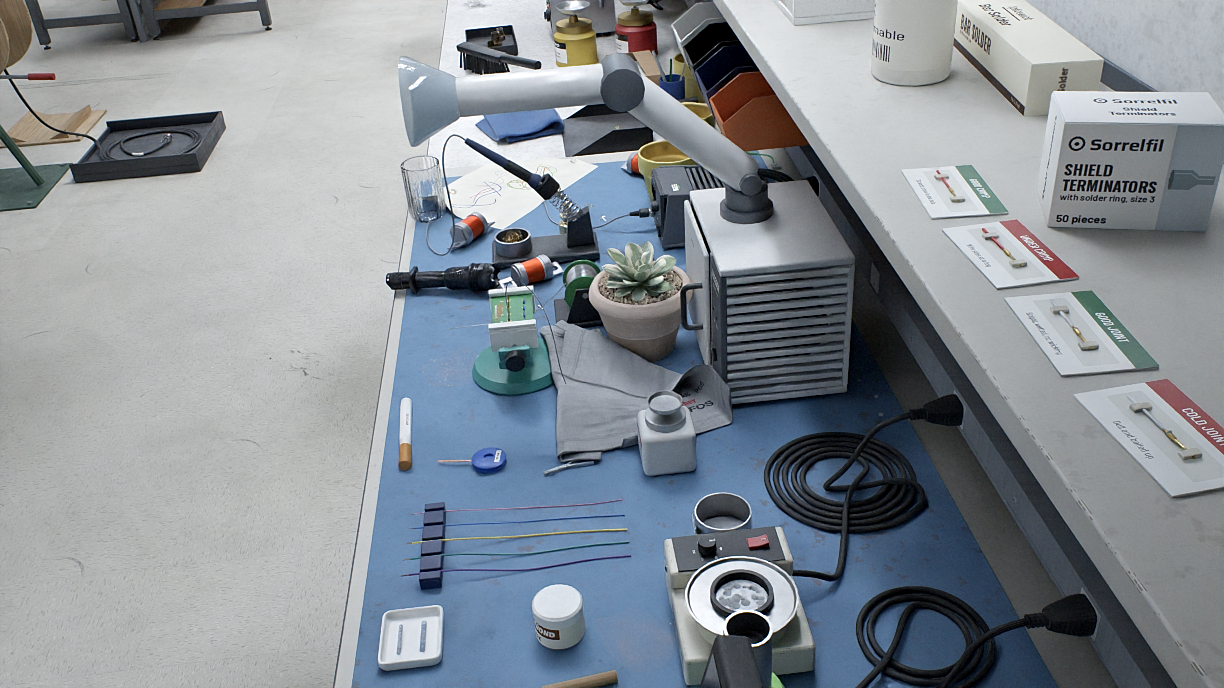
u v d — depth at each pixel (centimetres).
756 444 129.7
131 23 629.5
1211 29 81.7
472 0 331.5
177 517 265.4
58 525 265.6
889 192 80.1
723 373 132.7
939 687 94.0
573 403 134.3
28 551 258.1
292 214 414.1
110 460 287.0
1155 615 44.6
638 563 113.7
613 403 135.1
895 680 98.9
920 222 75.6
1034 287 67.2
